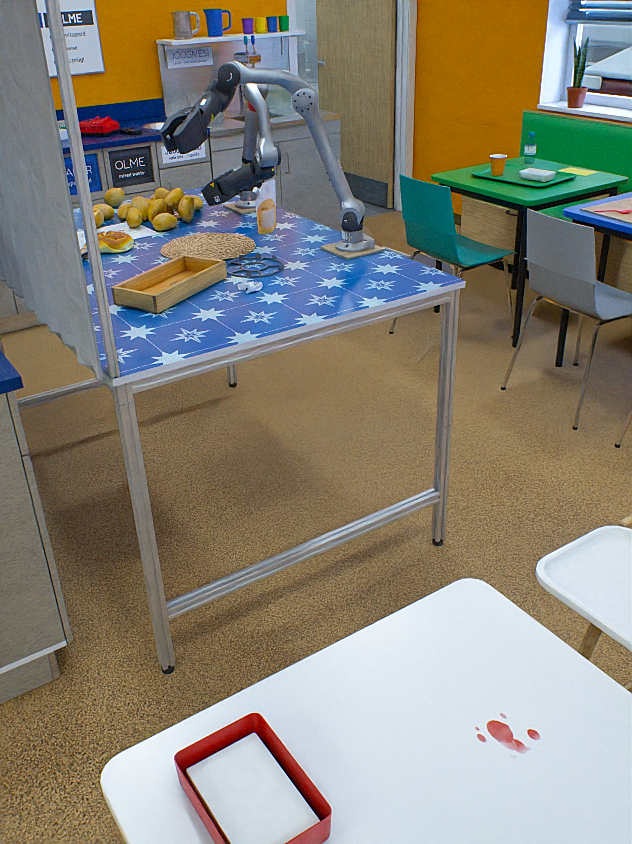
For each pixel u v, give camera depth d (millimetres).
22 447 1895
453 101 5621
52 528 2827
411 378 3765
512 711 1162
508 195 3720
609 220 3316
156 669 2240
